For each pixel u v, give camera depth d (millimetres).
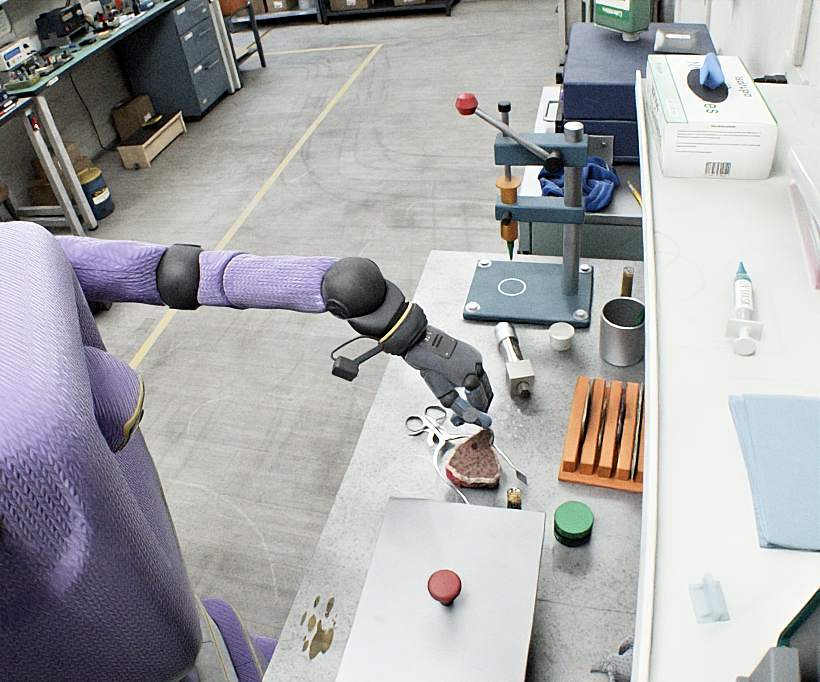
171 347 2579
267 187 3431
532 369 936
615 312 970
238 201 3373
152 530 696
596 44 1315
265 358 2437
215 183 3577
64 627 571
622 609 691
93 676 631
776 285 550
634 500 790
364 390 2234
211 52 4285
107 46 3313
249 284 837
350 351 2389
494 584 642
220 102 4533
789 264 567
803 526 376
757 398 456
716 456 436
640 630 351
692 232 626
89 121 4075
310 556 1796
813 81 888
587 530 741
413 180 3229
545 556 759
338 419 2157
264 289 822
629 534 758
